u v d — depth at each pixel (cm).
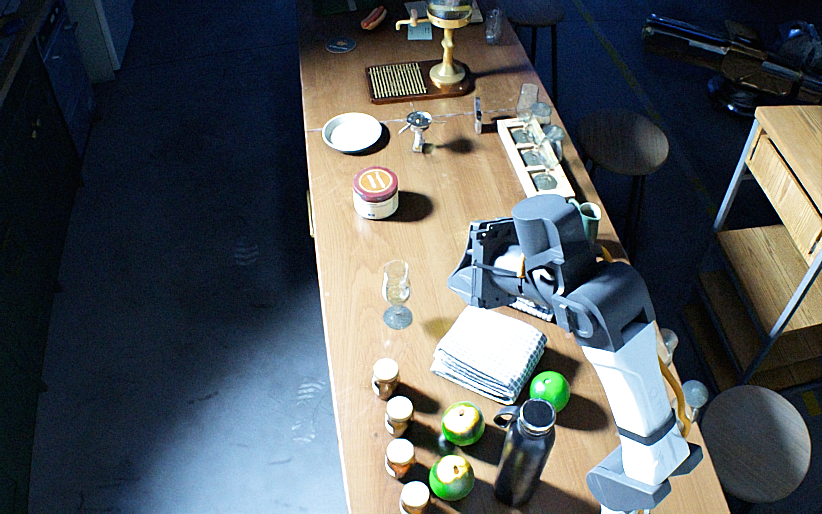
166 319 256.2
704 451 120.7
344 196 163.6
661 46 329.8
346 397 129.4
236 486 213.6
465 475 112.0
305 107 185.9
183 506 208.0
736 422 153.6
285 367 243.5
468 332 131.7
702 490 115.6
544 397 122.1
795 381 229.5
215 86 352.8
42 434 221.6
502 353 127.9
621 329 69.6
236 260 275.3
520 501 113.0
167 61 371.0
